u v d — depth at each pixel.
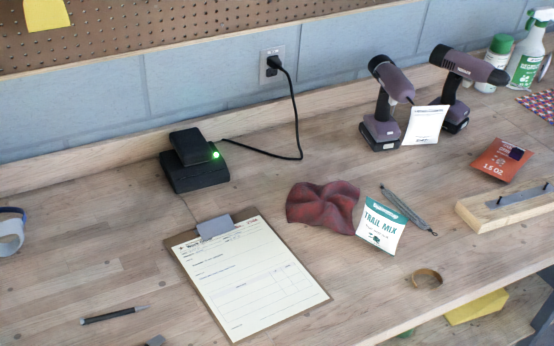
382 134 1.505
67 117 1.319
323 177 1.455
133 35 1.230
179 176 1.380
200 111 1.491
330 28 1.507
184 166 1.396
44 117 1.292
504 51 1.695
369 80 1.669
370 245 1.284
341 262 1.243
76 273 1.188
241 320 1.114
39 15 1.058
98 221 1.303
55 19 1.076
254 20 1.349
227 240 1.271
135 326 1.097
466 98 1.771
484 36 1.828
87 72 1.266
